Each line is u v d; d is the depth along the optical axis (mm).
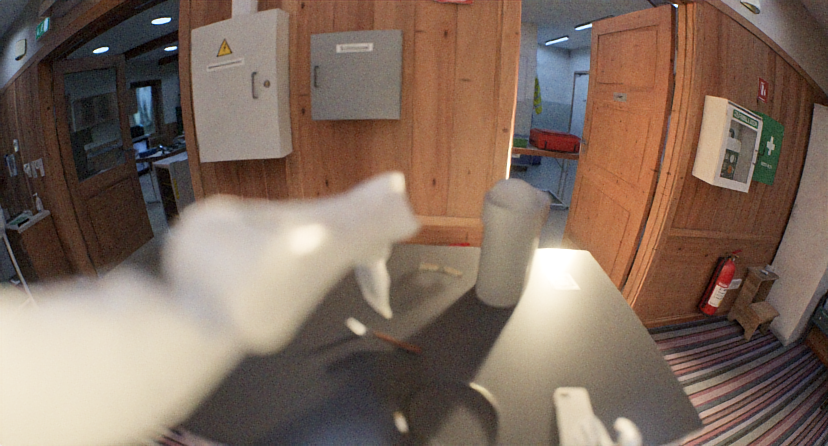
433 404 575
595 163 2129
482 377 638
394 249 1147
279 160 1344
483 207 801
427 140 1296
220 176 1377
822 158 873
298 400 559
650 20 1200
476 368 662
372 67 1090
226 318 174
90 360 77
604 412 517
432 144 1303
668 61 1150
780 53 809
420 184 1384
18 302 58
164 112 6174
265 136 1153
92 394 72
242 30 951
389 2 1037
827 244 868
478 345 728
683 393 508
